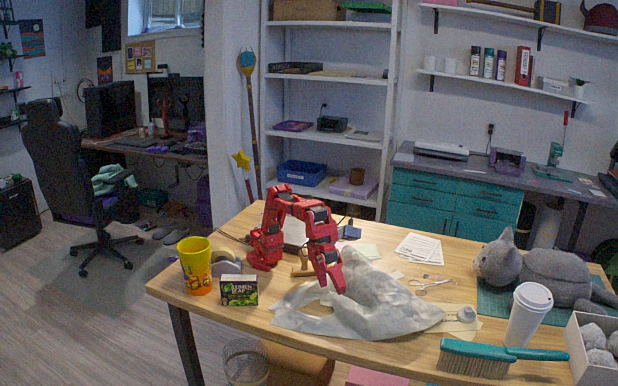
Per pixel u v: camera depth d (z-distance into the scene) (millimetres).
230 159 2241
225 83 2032
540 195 2338
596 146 2052
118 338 1855
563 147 1955
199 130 2936
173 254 2714
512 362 625
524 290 691
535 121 2181
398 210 2218
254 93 2377
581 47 1869
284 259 1058
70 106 3370
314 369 1194
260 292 914
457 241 1176
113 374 1609
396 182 2160
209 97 2096
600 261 2207
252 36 2202
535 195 2353
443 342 679
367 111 2601
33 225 2740
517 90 2158
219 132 2158
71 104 3377
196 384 1062
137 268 2508
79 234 2888
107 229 3004
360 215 2687
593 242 2272
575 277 810
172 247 2805
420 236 1195
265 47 2274
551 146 1993
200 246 905
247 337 1977
